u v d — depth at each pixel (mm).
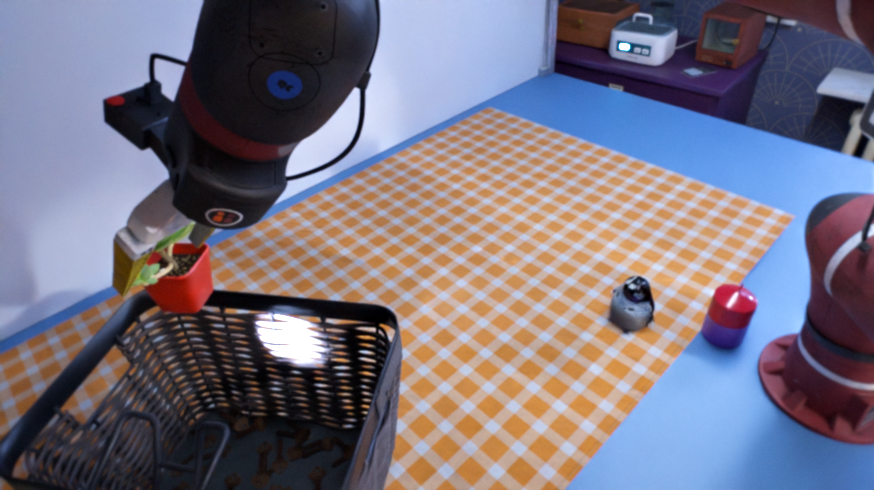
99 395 950
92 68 999
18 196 997
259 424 861
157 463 587
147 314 1107
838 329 751
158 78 1086
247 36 274
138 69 1054
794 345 854
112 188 1108
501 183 1409
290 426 855
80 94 1002
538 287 1095
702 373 906
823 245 646
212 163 333
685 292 1056
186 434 849
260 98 296
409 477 796
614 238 1202
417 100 1604
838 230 630
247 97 297
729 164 1412
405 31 1471
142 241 411
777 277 1073
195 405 864
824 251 643
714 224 1217
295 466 805
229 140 330
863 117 716
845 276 610
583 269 1128
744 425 825
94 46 987
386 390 641
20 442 612
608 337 980
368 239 1258
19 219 1013
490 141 1593
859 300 592
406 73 1533
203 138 336
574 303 1053
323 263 1199
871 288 577
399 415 880
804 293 1033
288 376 814
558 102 1775
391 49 1463
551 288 1090
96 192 1090
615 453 805
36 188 1013
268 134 321
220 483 791
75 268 1120
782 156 1427
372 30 302
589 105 1743
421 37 1518
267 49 276
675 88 1769
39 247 1056
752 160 1420
